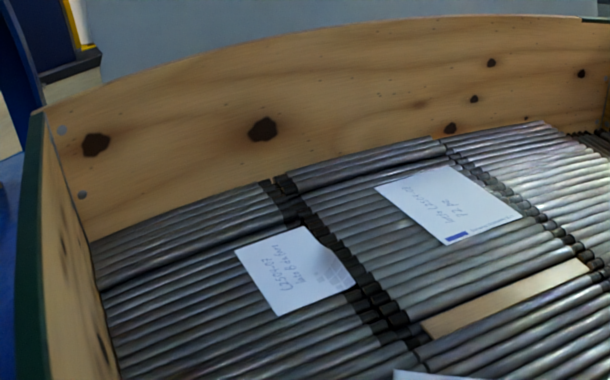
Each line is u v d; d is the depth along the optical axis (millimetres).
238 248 700
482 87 877
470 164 852
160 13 722
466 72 836
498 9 976
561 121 1034
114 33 705
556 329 604
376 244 705
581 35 873
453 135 923
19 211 361
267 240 707
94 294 605
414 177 812
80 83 2107
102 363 479
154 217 732
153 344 589
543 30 829
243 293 647
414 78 801
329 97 757
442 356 572
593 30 875
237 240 712
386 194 779
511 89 909
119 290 658
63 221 511
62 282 398
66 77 2232
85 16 2026
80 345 392
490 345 589
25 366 251
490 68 851
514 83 901
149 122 640
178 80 618
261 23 811
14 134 1746
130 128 631
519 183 817
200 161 729
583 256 692
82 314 457
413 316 617
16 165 1005
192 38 773
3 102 2121
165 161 698
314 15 842
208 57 615
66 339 342
